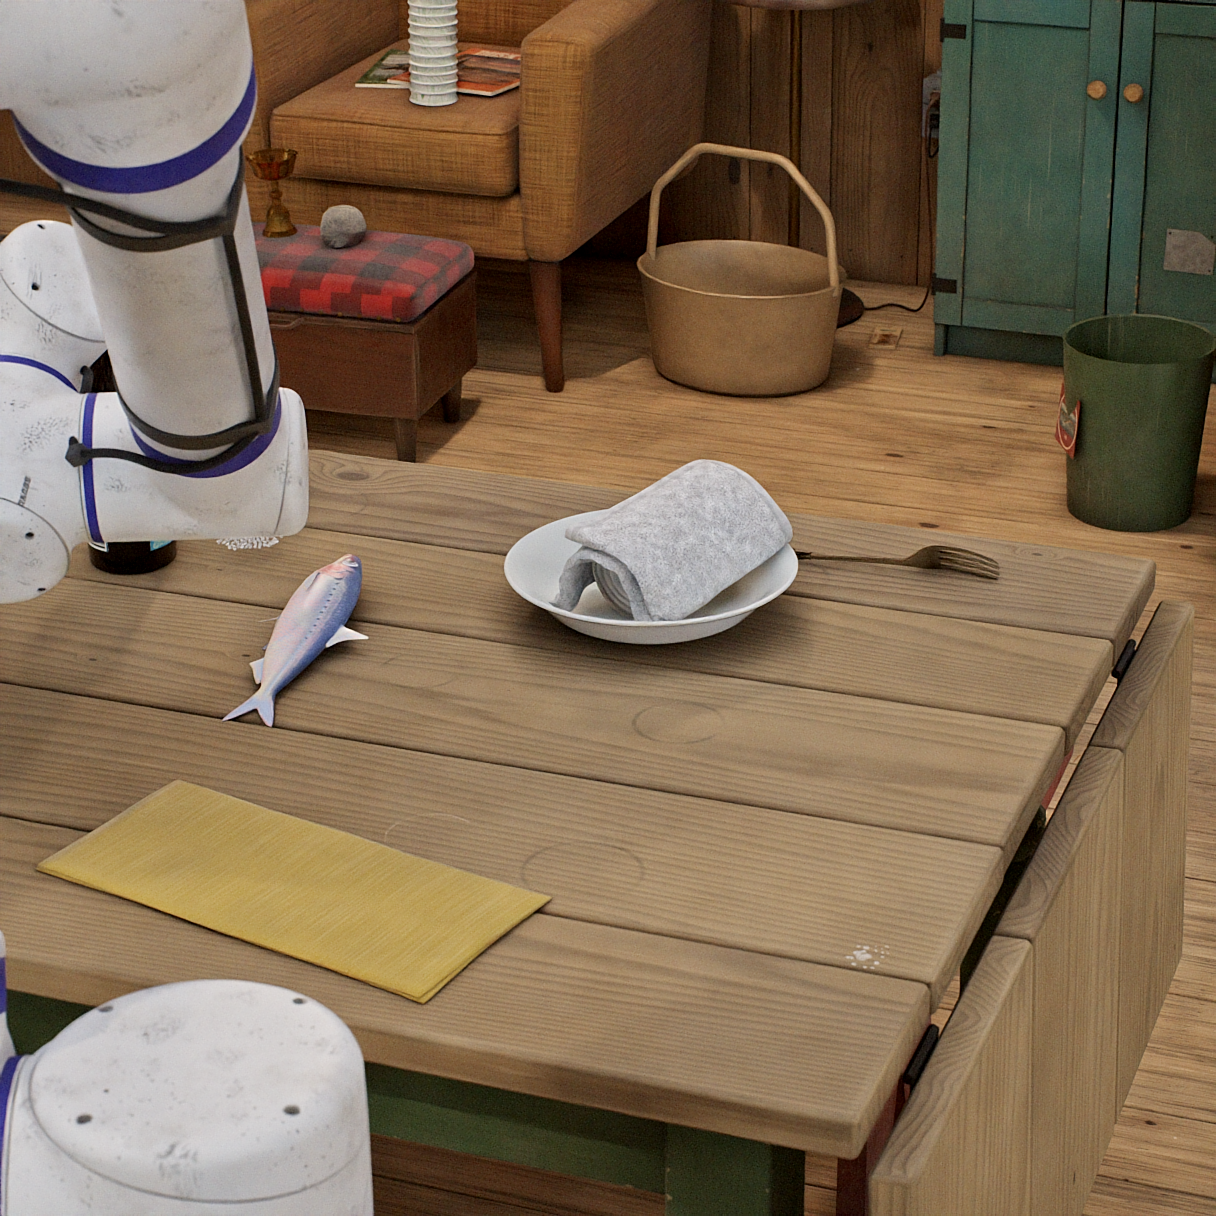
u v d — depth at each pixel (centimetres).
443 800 207.0
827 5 493.7
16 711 220.5
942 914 192.1
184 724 218.2
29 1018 197.4
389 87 498.1
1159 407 429.1
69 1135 135.8
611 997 183.4
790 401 490.4
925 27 524.3
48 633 233.0
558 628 232.8
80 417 194.9
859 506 449.0
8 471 191.6
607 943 189.3
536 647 230.3
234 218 161.7
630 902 193.9
